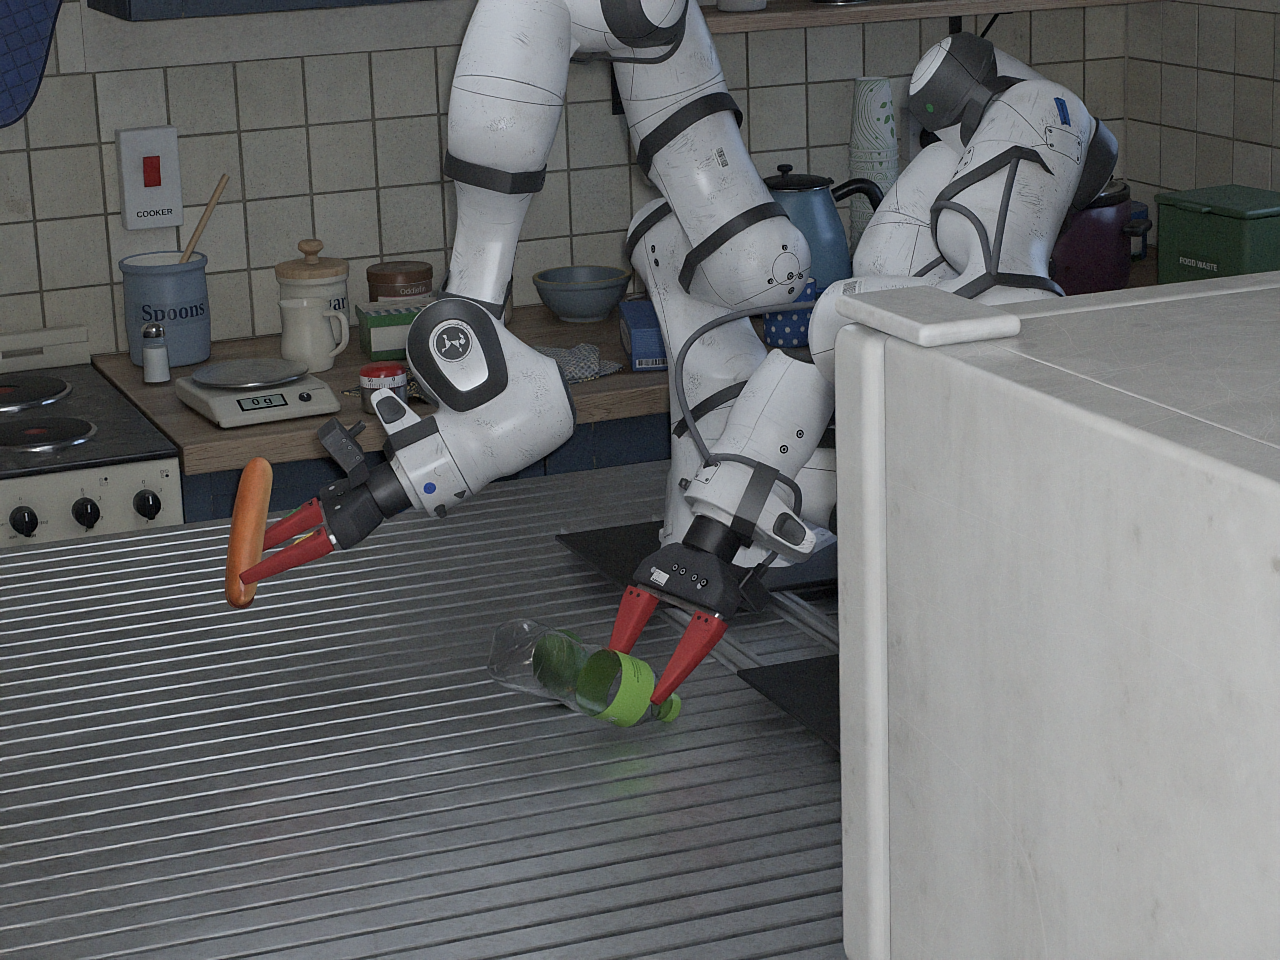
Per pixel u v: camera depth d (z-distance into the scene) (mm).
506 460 2515
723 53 4178
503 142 2527
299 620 2803
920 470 1360
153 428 3457
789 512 2437
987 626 1315
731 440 2453
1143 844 1203
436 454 2501
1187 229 3815
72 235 3846
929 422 1344
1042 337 1361
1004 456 1277
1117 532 1189
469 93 2531
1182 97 4324
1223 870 1144
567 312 3993
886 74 4297
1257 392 1229
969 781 1355
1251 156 4168
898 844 1442
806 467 2507
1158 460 1150
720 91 2724
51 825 2269
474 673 2618
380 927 2047
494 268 2632
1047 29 4393
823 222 3978
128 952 2020
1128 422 1182
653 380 3618
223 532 3143
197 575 2975
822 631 2660
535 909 2068
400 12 3969
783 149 4260
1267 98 4108
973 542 1317
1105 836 1234
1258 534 1087
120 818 2280
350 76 3954
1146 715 1186
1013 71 2519
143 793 2335
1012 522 1278
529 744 2421
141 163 3826
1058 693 1258
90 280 3871
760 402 2451
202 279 3806
